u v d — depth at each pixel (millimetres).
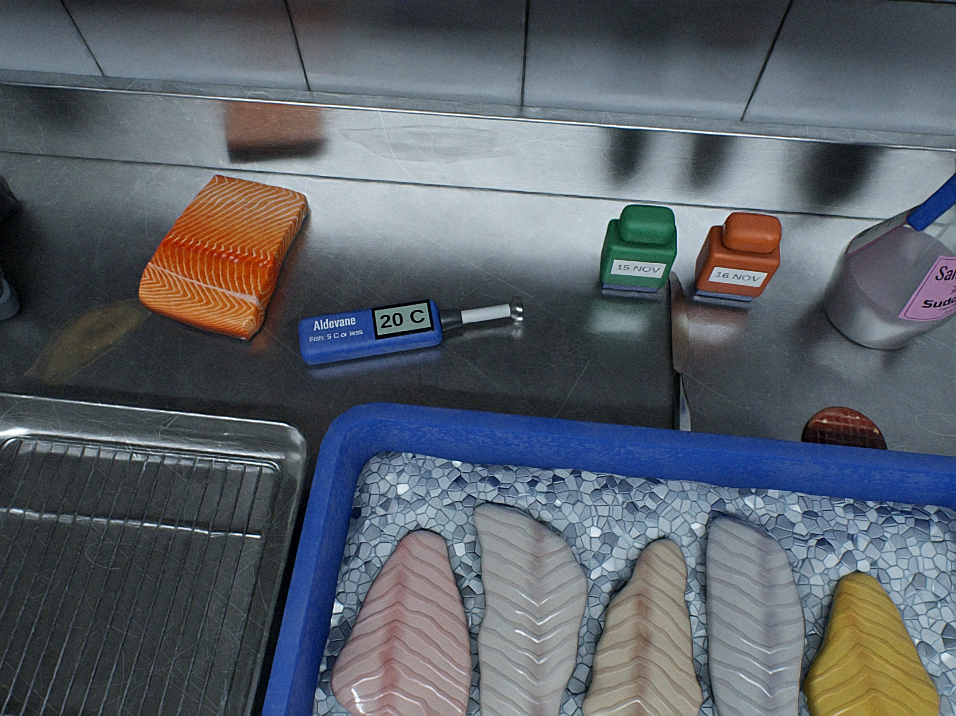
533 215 746
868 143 655
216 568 566
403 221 744
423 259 722
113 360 672
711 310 691
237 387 658
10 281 714
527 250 726
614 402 648
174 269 686
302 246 731
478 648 521
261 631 556
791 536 566
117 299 703
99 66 701
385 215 748
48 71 712
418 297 701
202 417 597
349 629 541
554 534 551
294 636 488
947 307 607
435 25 619
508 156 716
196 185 769
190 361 671
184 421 606
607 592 548
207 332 685
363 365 667
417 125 692
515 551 541
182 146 754
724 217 743
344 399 652
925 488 557
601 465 584
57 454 628
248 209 724
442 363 668
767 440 550
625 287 698
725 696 501
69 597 572
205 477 617
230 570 581
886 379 656
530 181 744
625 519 576
